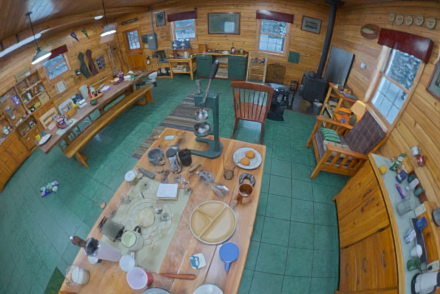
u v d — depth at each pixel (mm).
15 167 1820
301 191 1846
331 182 1909
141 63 5352
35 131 2401
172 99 3716
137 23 4125
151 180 943
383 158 1035
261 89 1697
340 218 1368
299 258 1251
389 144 1234
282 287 1057
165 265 586
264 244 1405
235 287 520
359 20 1596
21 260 706
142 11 3554
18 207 1277
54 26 1383
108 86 2825
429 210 435
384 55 1233
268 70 4386
